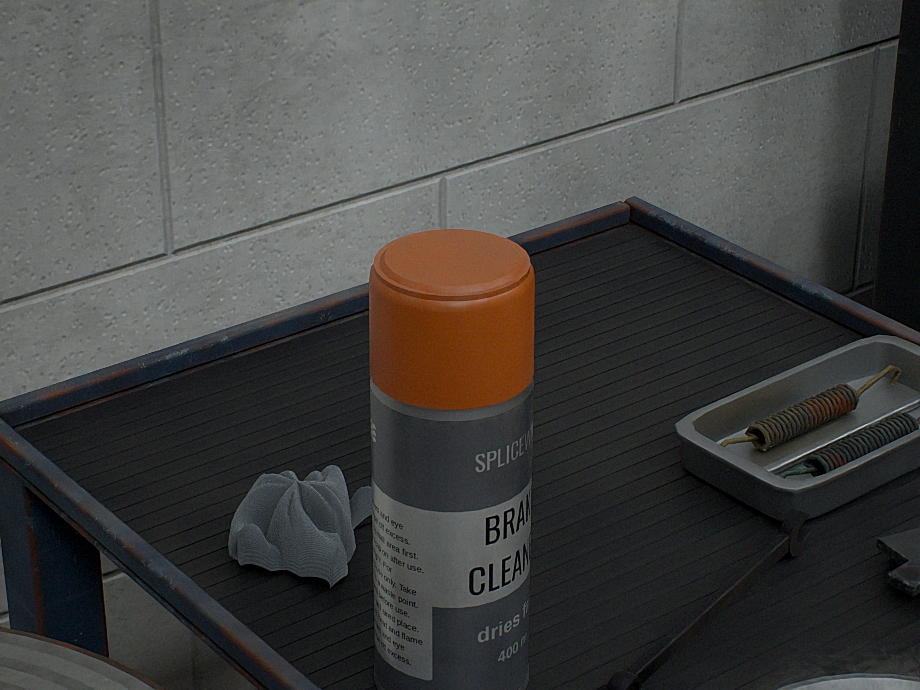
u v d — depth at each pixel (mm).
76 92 1211
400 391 849
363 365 1195
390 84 1348
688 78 1511
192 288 1312
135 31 1220
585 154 1476
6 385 1255
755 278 1287
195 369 1193
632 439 1125
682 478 1091
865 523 1054
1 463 1106
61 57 1197
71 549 1136
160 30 1230
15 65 1181
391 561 890
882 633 972
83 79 1211
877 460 1067
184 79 1252
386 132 1361
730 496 1076
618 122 1484
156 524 1050
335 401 1159
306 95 1311
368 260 1391
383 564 896
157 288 1296
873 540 1041
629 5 1450
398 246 859
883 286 1527
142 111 1243
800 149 1613
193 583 982
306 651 958
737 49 1531
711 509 1065
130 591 1371
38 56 1188
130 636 1385
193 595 973
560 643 965
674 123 1519
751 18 1528
